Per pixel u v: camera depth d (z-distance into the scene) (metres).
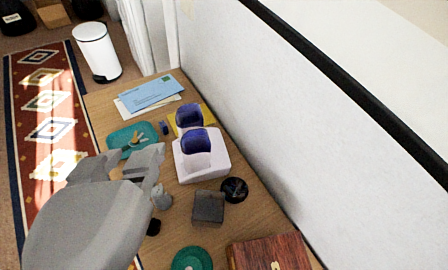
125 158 0.579
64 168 1.359
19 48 1.942
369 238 0.349
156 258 0.475
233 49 0.474
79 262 0.112
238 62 0.479
